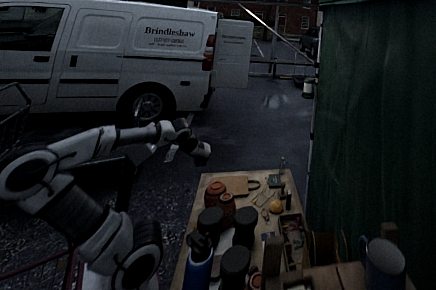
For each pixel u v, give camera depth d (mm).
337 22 1610
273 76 7797
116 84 3668
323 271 591
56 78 3503
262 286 566
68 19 3631
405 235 821
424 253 746
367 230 1018
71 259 938
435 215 709
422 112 801
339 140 1359
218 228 1157
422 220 761
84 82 3564
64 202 694
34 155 663
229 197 1279
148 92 3792
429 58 805
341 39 1527
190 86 3915
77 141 728
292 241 1209
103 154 774
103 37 3698
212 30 4122
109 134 784
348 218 1164
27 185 644
